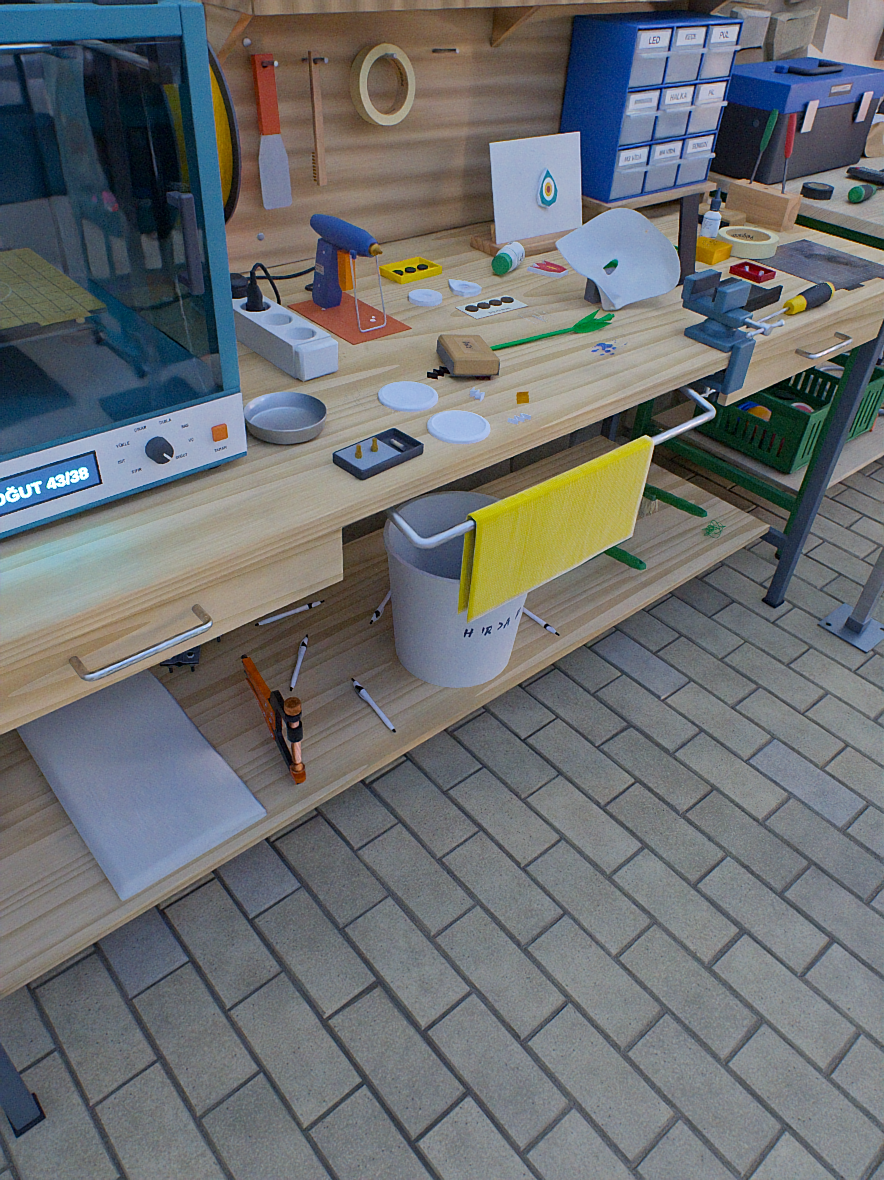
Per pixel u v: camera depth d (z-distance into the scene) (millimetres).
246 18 1070
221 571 798
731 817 1556
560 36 1499
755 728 1726
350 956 1318
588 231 1302
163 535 808
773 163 1805
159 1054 1201
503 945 1345
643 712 1743
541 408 1045
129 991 1261
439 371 1095
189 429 839
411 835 1497
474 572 972
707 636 1934
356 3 1107
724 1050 1240
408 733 1416
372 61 1259
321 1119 1149
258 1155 1109
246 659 1460
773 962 1347
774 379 1403
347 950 1326
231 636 1573
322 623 1613
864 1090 1209
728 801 1583
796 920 1405
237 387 851
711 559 1833
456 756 1630
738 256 1518
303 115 1270
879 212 1720
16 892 1165
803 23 2155
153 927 1338
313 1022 1240
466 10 1356
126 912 1150
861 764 1668
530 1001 1280
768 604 2028
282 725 1360
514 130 1539
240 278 1146
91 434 776
